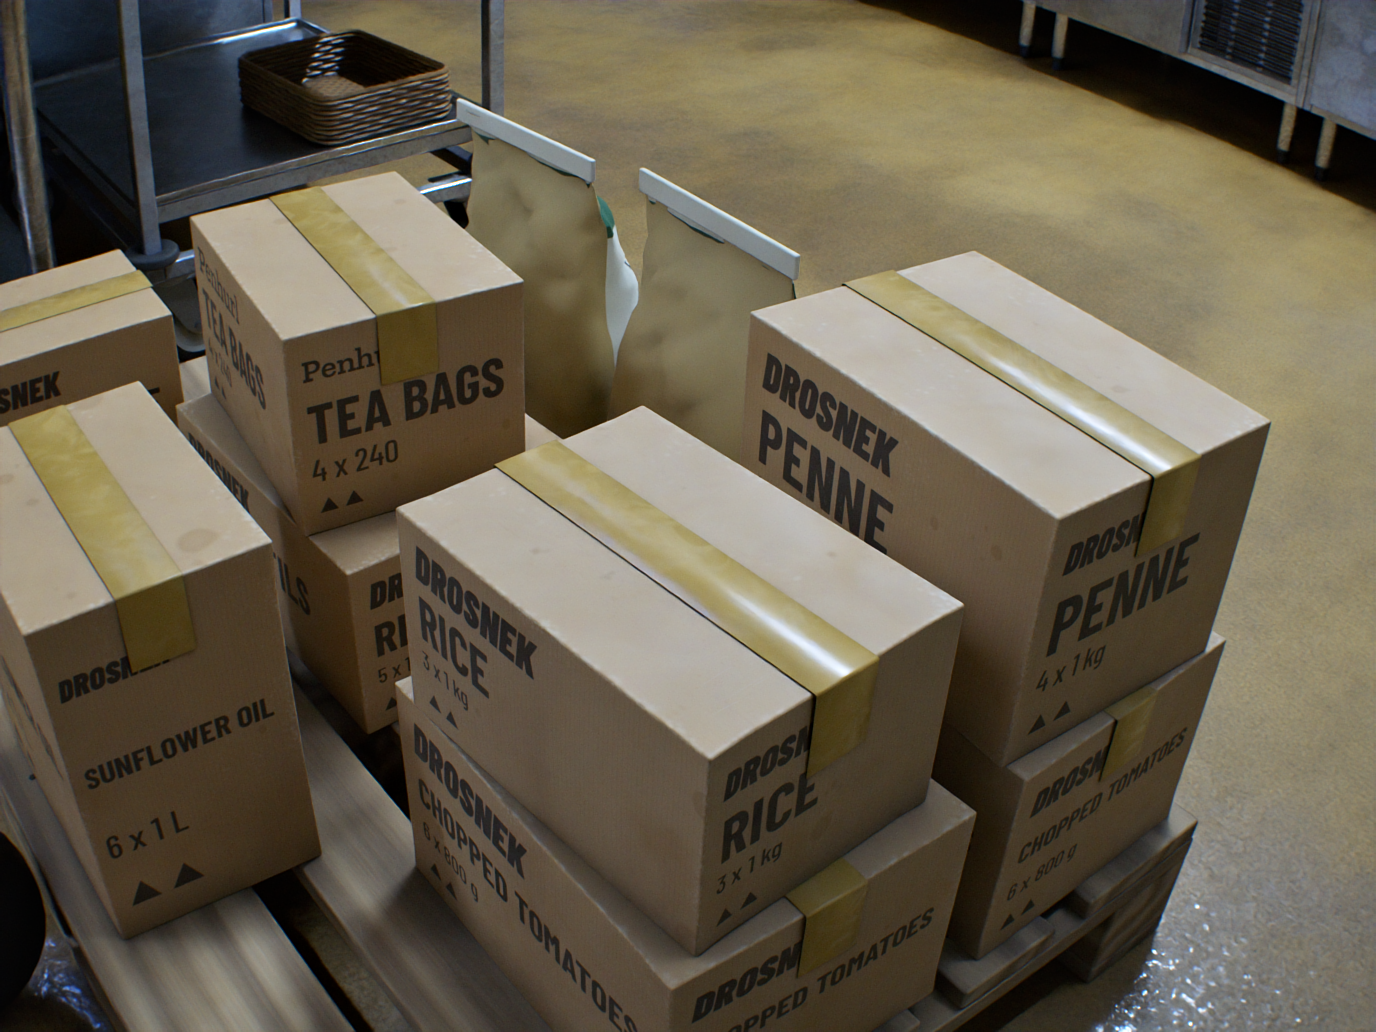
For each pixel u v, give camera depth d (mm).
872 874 883
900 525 976
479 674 892
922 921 959
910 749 885
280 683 1013
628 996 861
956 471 914
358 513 1192
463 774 961
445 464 1214
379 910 1077
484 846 972
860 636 818
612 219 1423
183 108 2180
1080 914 1120
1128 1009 1186
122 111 2176
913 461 947
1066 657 935
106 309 1410
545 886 907
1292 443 1978
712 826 766
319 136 2020
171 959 1018
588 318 1438
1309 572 1725
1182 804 1395
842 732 813
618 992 871
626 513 905
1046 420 941
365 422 1151
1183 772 1433
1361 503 1859
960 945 1068
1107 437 925
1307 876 1311
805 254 2394
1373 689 1542
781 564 870
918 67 3282
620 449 966
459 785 973
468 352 1171
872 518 999
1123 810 1103
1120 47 3576
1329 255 2550
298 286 1146
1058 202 2648
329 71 2286
